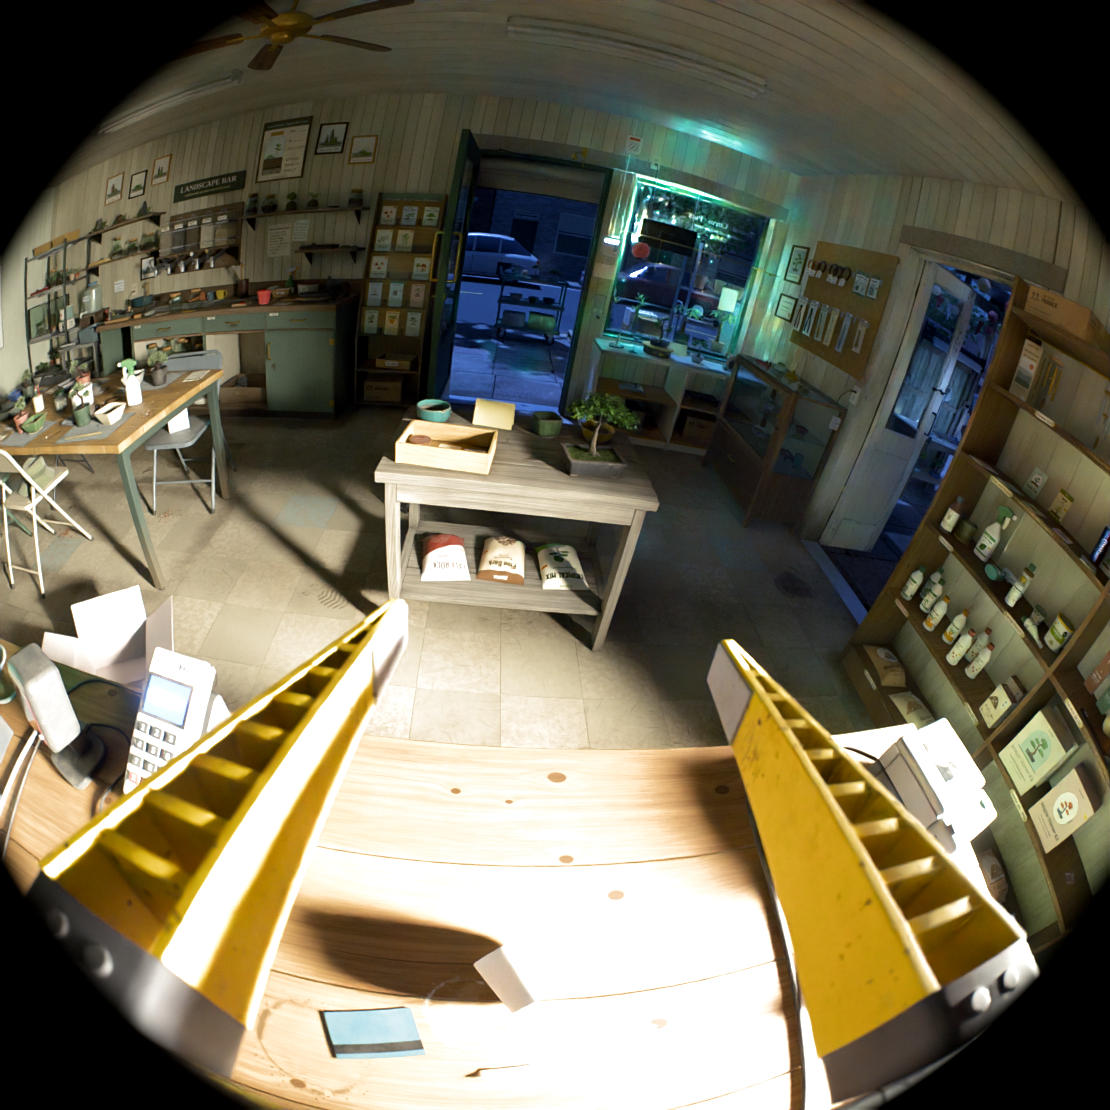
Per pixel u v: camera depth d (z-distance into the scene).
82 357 2.935
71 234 1.961
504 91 2.299
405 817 0.470
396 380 3.534
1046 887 0.804
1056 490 1.184
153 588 1.727
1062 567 1.151
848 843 0.061
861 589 2.759
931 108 0.856
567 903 0.423
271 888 0.055
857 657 2.031
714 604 2.386
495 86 2.193
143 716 0.360
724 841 0.502
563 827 0.497
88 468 2.332
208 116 1.861
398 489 1.485
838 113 1.381
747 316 3.678
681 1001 0.337
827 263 2.675
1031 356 1.144
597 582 2.039
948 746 0.490
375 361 3.534
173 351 3.196
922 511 4.281
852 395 2.583
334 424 3.301
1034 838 0.835
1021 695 1.207
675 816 0.526
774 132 2.044
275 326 2.800
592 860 0.468
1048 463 1.220
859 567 2.982
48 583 1.509
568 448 1.653
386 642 0.116
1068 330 0.845
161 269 2.743
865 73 0.878
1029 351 1.149
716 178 2.898
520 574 1.965
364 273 2.995
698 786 0.564
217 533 2.120
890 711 1.753
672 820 0.521
